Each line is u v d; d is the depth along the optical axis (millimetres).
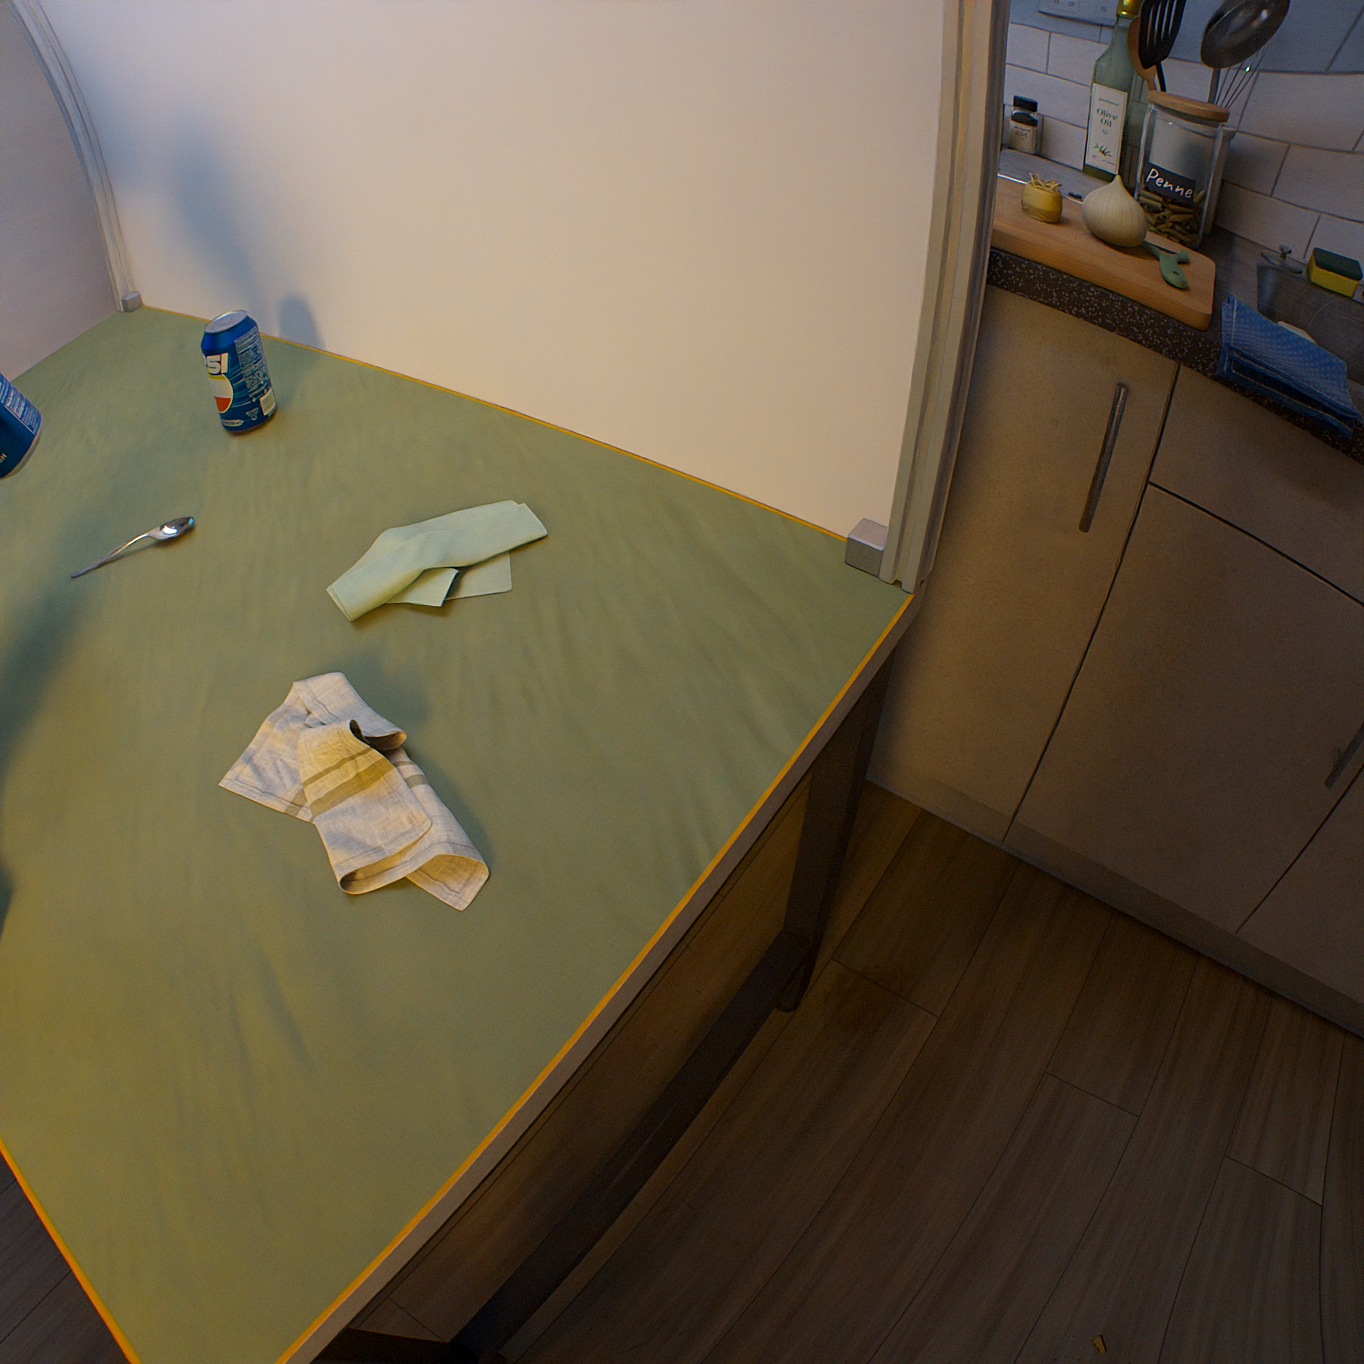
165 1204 346
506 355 785
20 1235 874
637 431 751
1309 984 1052
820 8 414
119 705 584
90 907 468
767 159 517
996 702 1092
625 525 703
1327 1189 883
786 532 695
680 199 576
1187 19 819
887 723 1240
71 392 977
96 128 944
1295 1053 1028
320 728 517
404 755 543
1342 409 558
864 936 1253
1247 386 612
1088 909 1258
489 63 571
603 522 706
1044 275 704
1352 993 925
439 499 734
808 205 525
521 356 775
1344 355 856
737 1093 1101
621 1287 917
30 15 838
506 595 650
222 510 742
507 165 637
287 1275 330
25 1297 828
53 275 1632
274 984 444
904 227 496
